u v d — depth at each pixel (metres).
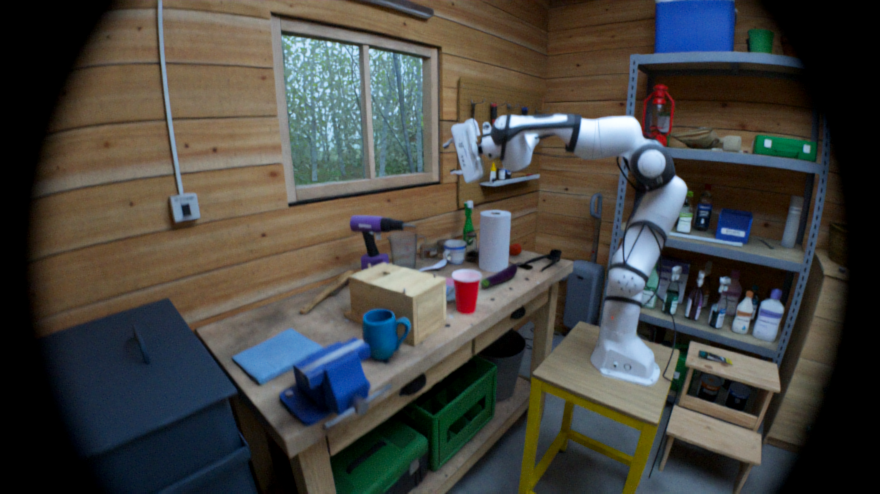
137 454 0.490
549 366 1.184
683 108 1.840
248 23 0.979
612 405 0.996
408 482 1.194
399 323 0.876
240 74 1.001
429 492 1.217
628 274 0.979
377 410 0.910
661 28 1.539
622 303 1.092
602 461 1.592
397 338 0.905
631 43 1.925
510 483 1.509
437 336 1.007
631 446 1.662
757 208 1.708
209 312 1.078
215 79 0.954
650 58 1.551
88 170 0.772
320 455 0.782
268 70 1.059
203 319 1.075
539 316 1.666
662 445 1.649
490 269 1.484
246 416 1.120
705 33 1.430
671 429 1.445
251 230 1.129
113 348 0.696
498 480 1.526
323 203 1.305
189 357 0.681
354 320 1.089
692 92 1.788
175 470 0.540
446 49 1.601
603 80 2.087
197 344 0.728
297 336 0.983
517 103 2.075
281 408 0.734
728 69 1.633
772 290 1.503
